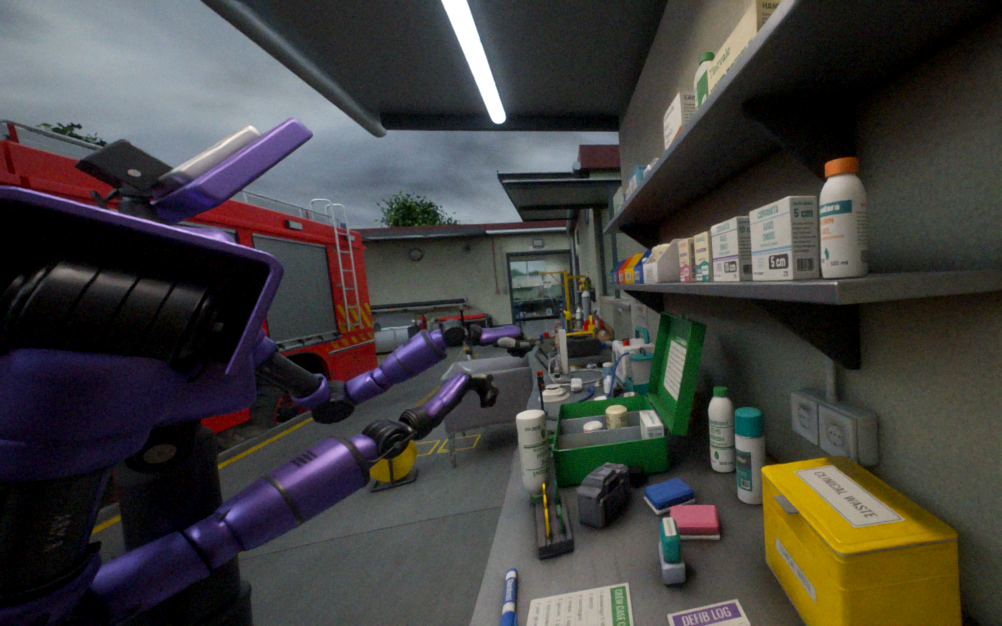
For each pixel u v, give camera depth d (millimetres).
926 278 378
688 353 924
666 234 1770
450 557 1988
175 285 505
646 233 1877
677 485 818
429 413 1032
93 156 682
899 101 547
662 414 1073
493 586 612
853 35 436
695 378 932
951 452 519
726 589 575
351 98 2113
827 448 690
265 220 4436
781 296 450
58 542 536
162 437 710
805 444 844
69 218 478
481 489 2642
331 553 2109
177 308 494
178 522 738
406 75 1980
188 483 746
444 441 3546
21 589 532
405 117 2389
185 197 686
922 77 513
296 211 5474
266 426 4246
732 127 683
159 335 486
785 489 549
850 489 536
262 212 4406
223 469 3353
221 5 1413
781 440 941
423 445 3485
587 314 5426
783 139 600
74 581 568
